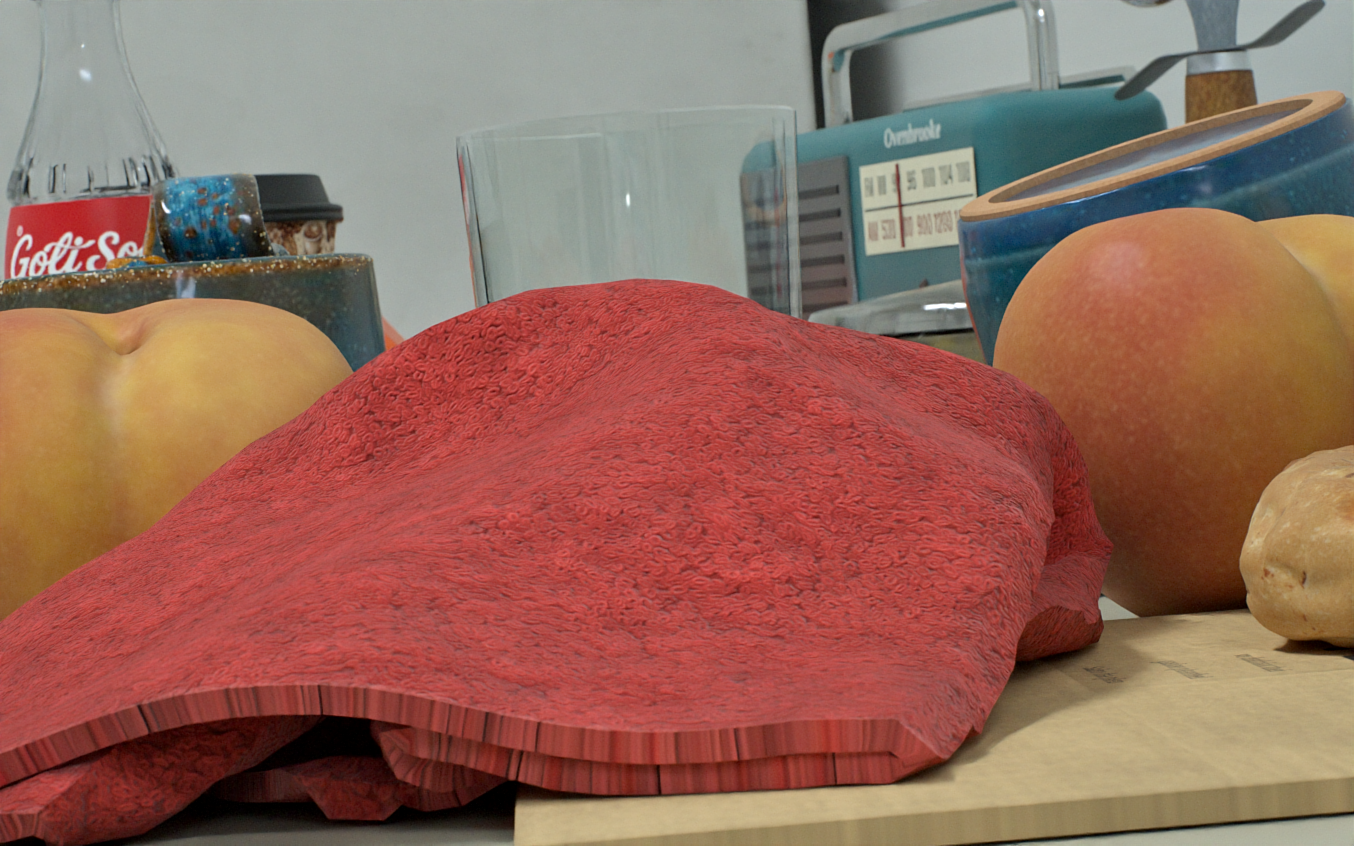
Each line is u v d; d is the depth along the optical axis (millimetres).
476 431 605
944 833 427
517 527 527
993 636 517
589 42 1738
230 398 670
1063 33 1565
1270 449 651
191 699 473
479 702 467
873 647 506
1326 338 659
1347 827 420
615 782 464
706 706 473
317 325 781
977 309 780
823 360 591
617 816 446
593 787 464
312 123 1710
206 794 529
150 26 1694
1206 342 652
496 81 1728
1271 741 468
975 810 427
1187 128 819
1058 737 491
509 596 505
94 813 481
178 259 846
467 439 604
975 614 519
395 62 1718
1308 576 568
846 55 1383
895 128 1264
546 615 502
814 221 1326
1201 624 642
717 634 506
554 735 463
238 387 672
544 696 473
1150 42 1467
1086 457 663
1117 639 627
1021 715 522
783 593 519
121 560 599
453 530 526
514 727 463
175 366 674
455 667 477
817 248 1325
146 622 558
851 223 1299
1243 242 663
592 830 435
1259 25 1357
